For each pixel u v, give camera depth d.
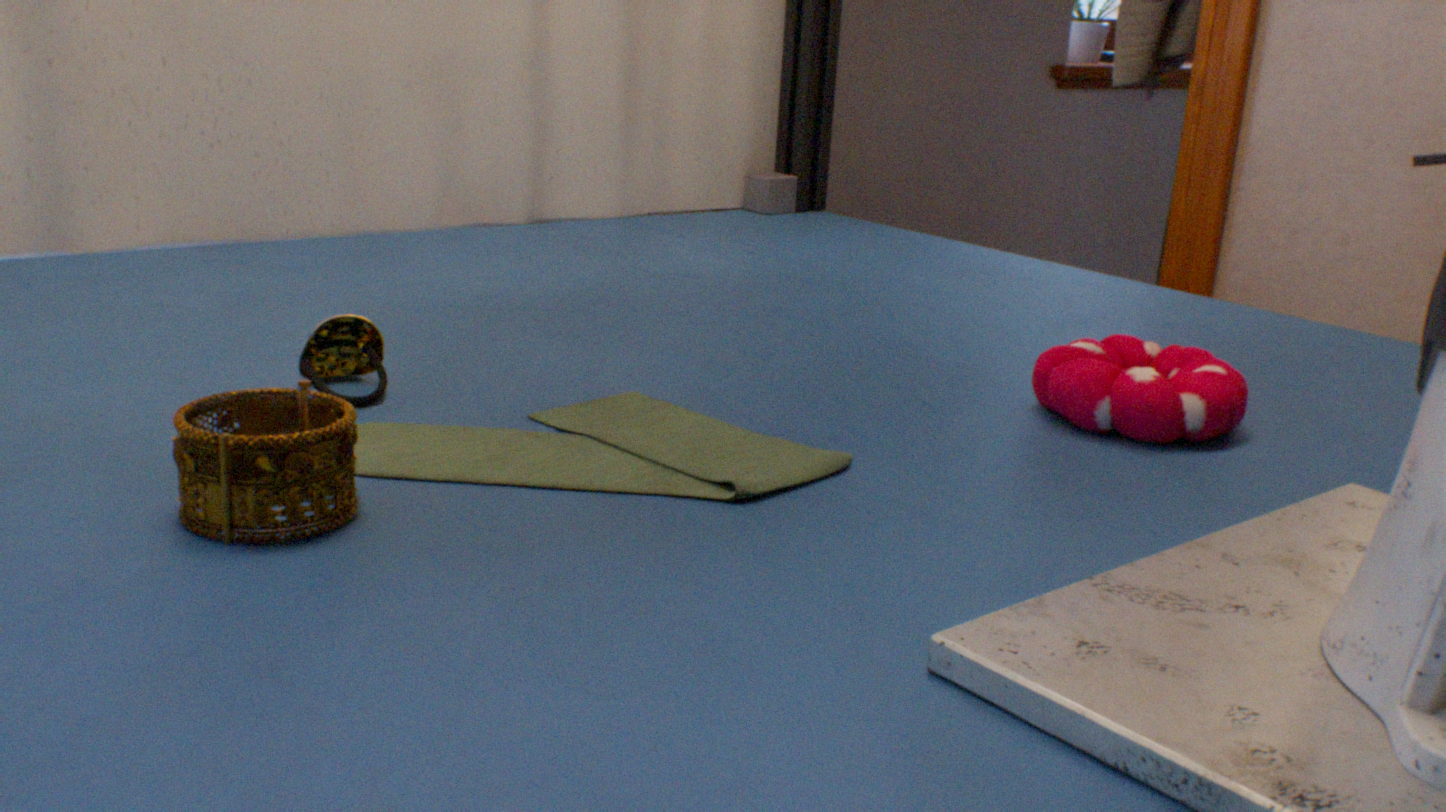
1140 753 0.392
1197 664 0.439
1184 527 0.596
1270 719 0.407
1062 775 0.397
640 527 0.559
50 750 0.378
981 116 2.839
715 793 0.377
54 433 0.625
